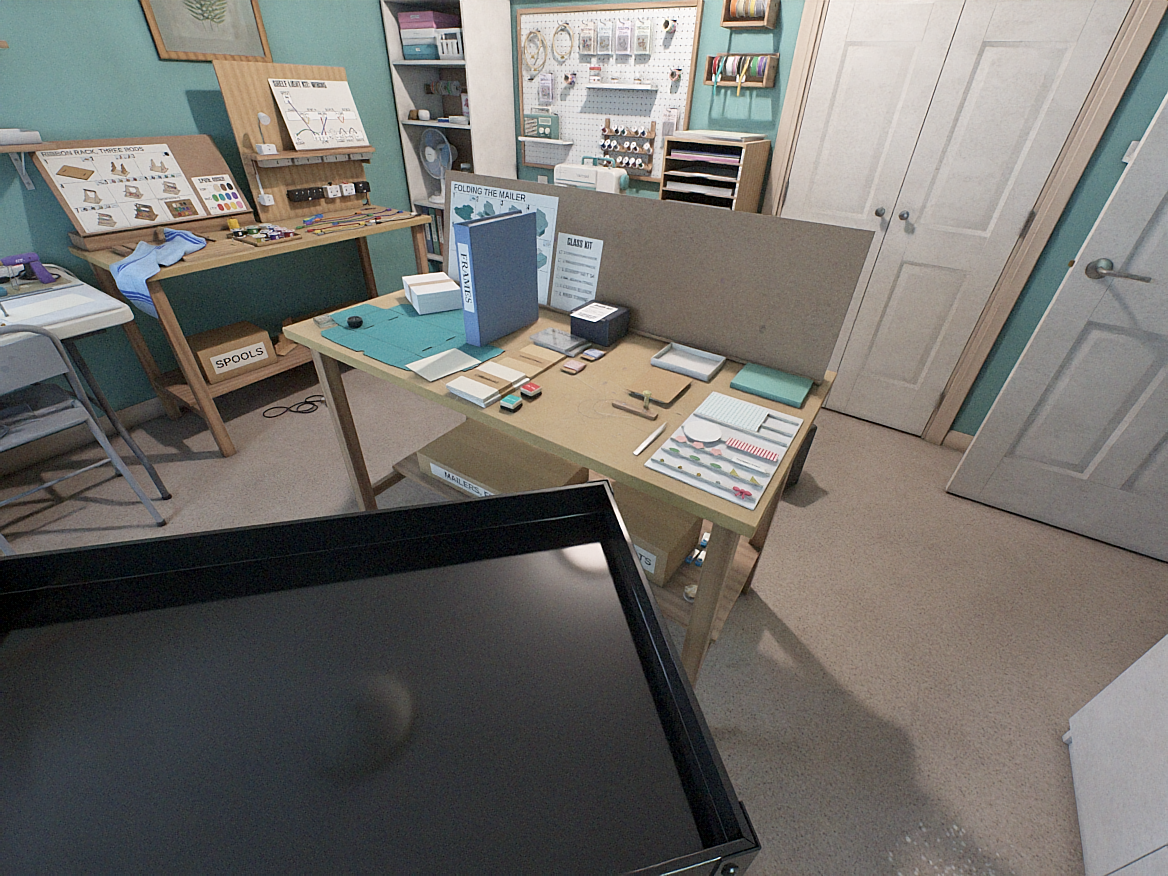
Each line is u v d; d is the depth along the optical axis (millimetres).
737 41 2122
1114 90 1609
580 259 1410
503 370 1130
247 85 2092
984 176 1894
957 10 1730
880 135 2010
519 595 674
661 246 1278
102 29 1819
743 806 423
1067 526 1927
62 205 1792
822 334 1137
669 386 1112
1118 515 1822
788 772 1208
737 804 425
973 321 2122
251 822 455
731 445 930
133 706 535
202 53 2066
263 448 2205
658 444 946
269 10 2220
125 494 1930
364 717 536
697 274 1249
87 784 473
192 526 1805
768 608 1601
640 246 1307
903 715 1331
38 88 1740
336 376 1439
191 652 589
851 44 1930
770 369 1196
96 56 1830
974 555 1821
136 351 2157
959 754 1253
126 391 2254
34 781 473
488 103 2661
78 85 1818
